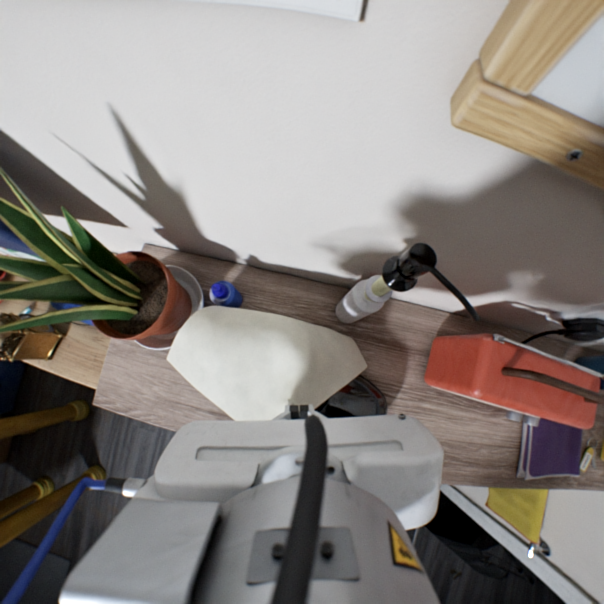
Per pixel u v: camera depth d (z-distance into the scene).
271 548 0.057
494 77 0.067
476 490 0.859
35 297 0.152
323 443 0.065
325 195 0.189
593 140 0.073
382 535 0.067
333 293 0.407
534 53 0.057
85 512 1.115
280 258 0.349
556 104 0.072
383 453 0.128
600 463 0.366
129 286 0.274
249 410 0.293
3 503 0.871
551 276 0.213
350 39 0.083
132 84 0.117
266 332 0.288
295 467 0.129
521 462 0.357
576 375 0.263
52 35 0.091
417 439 0.150
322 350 0.311
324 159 0.152
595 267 0.175
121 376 0.366
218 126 0.141
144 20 0.084
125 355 0.373
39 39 0.093
